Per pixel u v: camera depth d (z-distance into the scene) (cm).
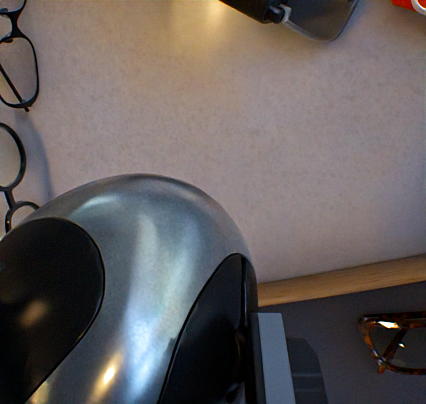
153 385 9.3
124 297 9.8
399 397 34.3
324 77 29.1
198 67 32.1
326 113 29.9
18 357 10.1
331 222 32.4
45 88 37.8
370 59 27.7
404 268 29.6
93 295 9.9
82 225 10.7
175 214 11.0
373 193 30.5
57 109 38.1
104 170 38.4
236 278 11.2
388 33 26.7
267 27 29.4
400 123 28.3
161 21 31.9
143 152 36.3
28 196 43.0
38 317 10.2
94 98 36.3
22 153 40.8
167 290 10.1
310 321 35.0
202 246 10.9
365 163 30.0
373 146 29.5
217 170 34.4
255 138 32.4
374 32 27.0
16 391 9.6
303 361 9.6
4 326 10.6
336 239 32.7
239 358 10.8
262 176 33.2
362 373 34.9
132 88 34.7
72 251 10.5
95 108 36.6
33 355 9.8
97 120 36.9
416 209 29.8
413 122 28.0
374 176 30.1
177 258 10.5
